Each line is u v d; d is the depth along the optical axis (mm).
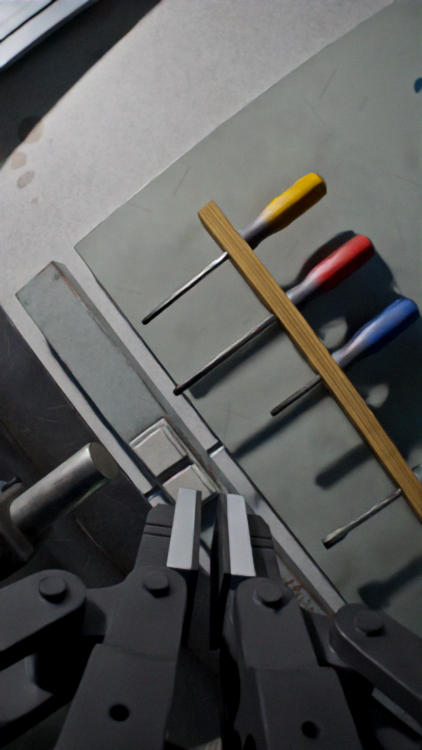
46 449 486
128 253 476
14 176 509
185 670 451
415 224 436
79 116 493
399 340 449
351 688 61
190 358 478
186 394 482
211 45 466
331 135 438
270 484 480
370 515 427
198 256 467
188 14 466
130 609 66
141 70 479
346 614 69
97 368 476
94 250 480
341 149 438
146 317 438
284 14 452
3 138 507
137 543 483
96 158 495
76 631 65
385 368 453
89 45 483
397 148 430
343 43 425
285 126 443
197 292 471
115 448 524
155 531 98
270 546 97
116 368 473
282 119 443
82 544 466
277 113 443
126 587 71
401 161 431
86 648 65
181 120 479
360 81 428
